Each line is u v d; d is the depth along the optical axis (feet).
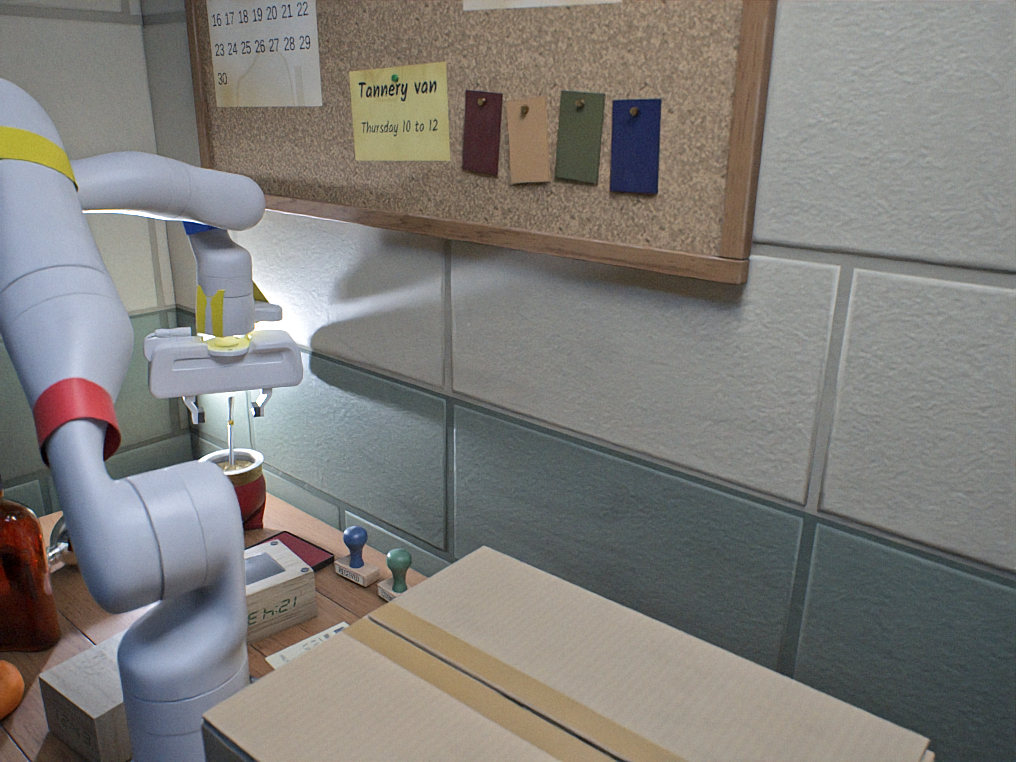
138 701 1.978
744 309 2.369
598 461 2.860
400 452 3.580
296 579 3.225
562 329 2.827
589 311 2.734
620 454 2.792
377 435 3.661
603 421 2.802
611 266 2.635
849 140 2.071
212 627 1.995
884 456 2.200
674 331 2.538
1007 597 2.082
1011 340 1.941
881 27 1.965
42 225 2.183
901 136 1.991
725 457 2.523
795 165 2.174
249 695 1.798
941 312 2.027
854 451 2.251
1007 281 1.922
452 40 2.784
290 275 3.808
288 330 3.924
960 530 2.115
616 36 2.378
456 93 2.827
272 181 3.649
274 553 3.387
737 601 2.617
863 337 2.165
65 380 1.969
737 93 2.163
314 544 3.802
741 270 2.278
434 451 3.429
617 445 2.792
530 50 2.585
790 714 1.768
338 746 1.661
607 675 1.879
